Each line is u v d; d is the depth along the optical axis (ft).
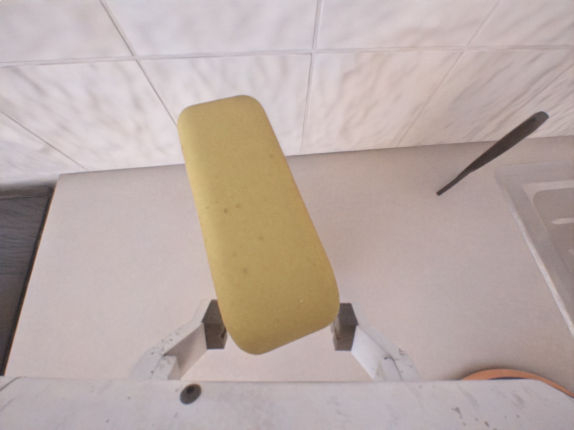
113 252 0.889
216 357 0.778
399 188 1.069
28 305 0.803
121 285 0.846
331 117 0.890
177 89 0.691
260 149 0.354
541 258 0.964
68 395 0.203
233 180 0.331
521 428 0.201
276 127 0.902
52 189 1.026
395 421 0.201
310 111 0.847
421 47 0.672
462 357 0.819
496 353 0.829
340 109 0.856
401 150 1.153
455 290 0.907
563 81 0.861
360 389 0.228
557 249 1.012
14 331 0.820
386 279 0.908
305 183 1.051
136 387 0.216
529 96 0.916
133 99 0.703
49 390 0.206
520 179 1.118
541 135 1.209
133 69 0.618
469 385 0.238
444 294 0.899
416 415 0.207
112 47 0.561
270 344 0.288
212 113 0.377
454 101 0.892
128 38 0.548
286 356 0.791
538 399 0.225
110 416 0.191
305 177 1.063
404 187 1.072
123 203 0.966
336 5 0.542
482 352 0.828
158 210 0.963
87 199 0.964
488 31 0.646
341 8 0.549
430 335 0.841
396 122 0.965
